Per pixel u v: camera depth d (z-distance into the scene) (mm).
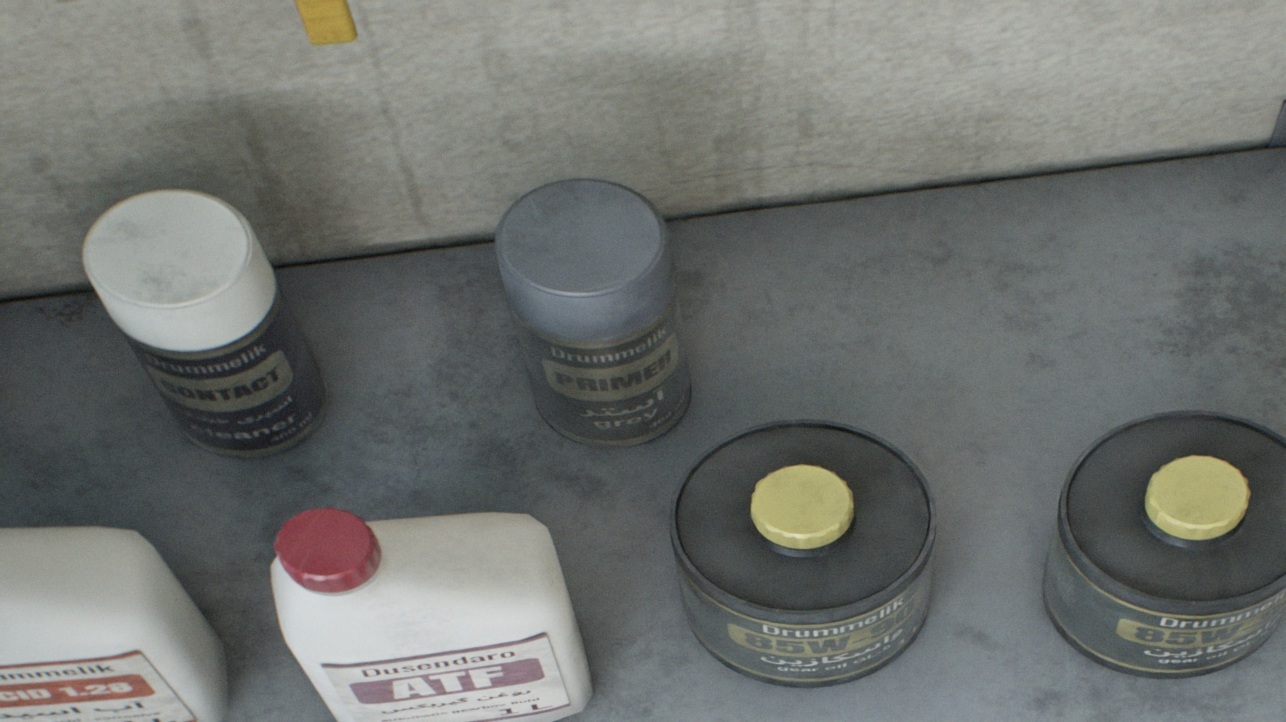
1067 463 1552
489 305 1575
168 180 1482
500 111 1458
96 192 1484
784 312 1574
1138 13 1447
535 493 1547
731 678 1520
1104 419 1558
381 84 1415
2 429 1556
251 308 1391
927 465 1551
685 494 1404
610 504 1545
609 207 1372
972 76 1489
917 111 1519
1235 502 1376
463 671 1394
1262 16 1468
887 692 1519
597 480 1549
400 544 1320
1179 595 1391
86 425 1556
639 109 1476
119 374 1564
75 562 1337
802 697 1518
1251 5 1455
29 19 1312
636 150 1520
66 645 1343
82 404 1559
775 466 1408
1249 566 1395
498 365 1566
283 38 1360
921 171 1590
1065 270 1581
